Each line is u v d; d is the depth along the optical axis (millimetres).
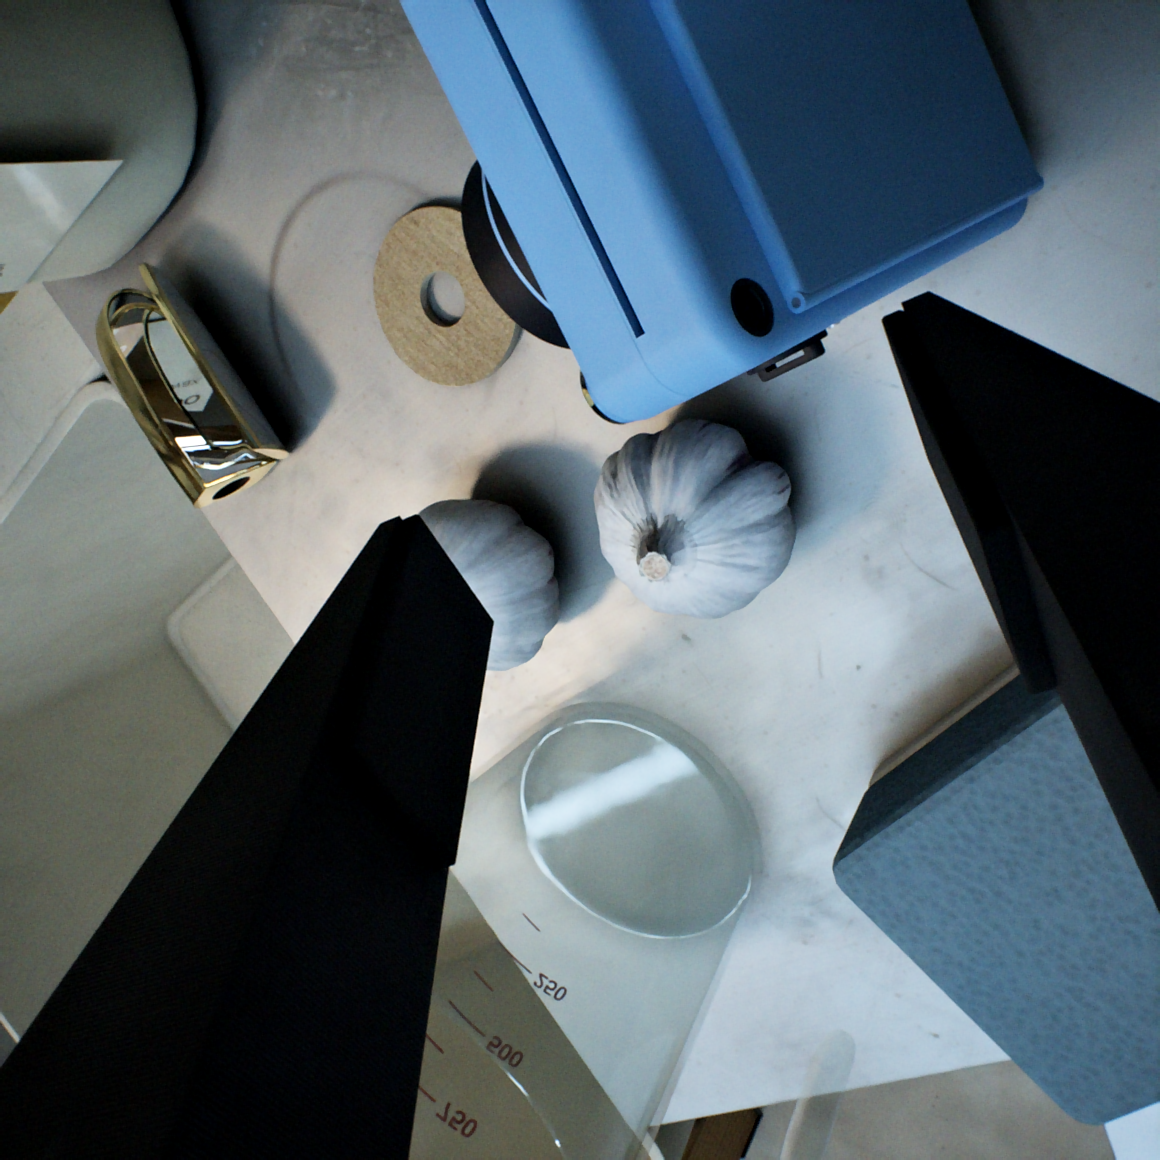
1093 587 54
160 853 77
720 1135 1590
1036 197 242
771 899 355
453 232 315
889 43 200
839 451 286
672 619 333
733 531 268
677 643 335
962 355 77
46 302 481
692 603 281
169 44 328
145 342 373
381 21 305
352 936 74
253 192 350
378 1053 72
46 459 526
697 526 267
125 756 962
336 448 375
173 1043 60
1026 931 255
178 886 72
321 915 72
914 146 198
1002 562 65
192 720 1020
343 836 77
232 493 391
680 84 167
